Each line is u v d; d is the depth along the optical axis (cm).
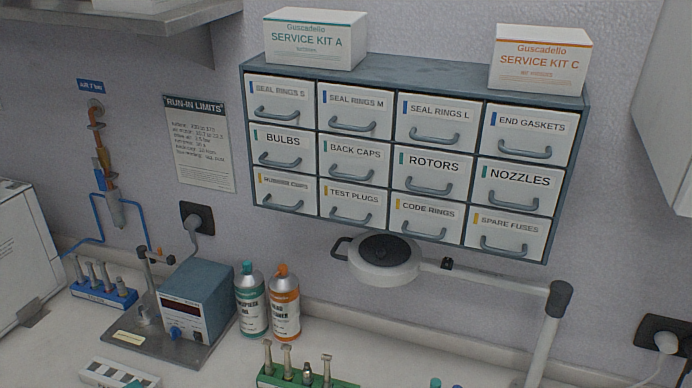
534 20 73.3
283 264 104.6
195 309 104.1
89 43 103.0
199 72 97.5
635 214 82.6
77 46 104.4
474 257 97.4
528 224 73.0
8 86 117.3
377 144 74.9
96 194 122.1
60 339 112.0
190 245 123.6
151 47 98.3
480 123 68.8
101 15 71.9
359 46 76.2
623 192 81.5
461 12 76.1
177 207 118.4
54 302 122.2
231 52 92.9
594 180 82.1
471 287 101.2
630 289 89.6
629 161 78.7
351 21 71.4
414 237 81.4
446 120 69.4
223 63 94.6
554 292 84.7
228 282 111.5
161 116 106.2
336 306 115.1
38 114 118.6
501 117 66.6
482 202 73.8
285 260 115.2
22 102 118.4
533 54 64.0
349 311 114.0
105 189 116.7
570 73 64.0
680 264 84.3
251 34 89.7
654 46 67.1
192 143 106.5
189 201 116.1
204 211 114.8
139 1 72.1
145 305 120.0
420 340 111.0
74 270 132.8
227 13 82.8
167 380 102.8
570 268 91.6
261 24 88.1
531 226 73.0
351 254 93.5
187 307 104.7
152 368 105.4
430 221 78.5
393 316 112.5
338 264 110.3
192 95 100.8
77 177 125.2
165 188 116.6
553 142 66.0
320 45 73.2
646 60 69.8
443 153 72.0
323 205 84.0
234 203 111.6
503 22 74.9
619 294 90.9
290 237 111.1
